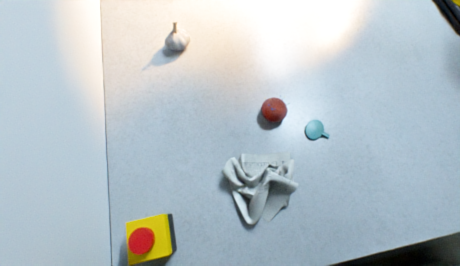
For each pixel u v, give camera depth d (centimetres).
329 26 56.9
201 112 50.0
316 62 53.5
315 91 51.0
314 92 50.9
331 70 52.7
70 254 31.7
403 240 40.7
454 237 123.1
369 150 46.3
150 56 55.2
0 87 26.7
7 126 26.5
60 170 33.3
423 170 44.7
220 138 47.9
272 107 45.5
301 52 54.5
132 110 50.5
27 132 29.0
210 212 43.1
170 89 52.0
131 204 43.9
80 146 39.2
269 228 41.9
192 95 51.4
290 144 47.1
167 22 58.5
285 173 43.4
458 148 46.0
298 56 54.1
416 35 55.3
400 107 49.2
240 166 45.1
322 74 52.4
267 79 52.3
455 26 55.5
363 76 51.9
